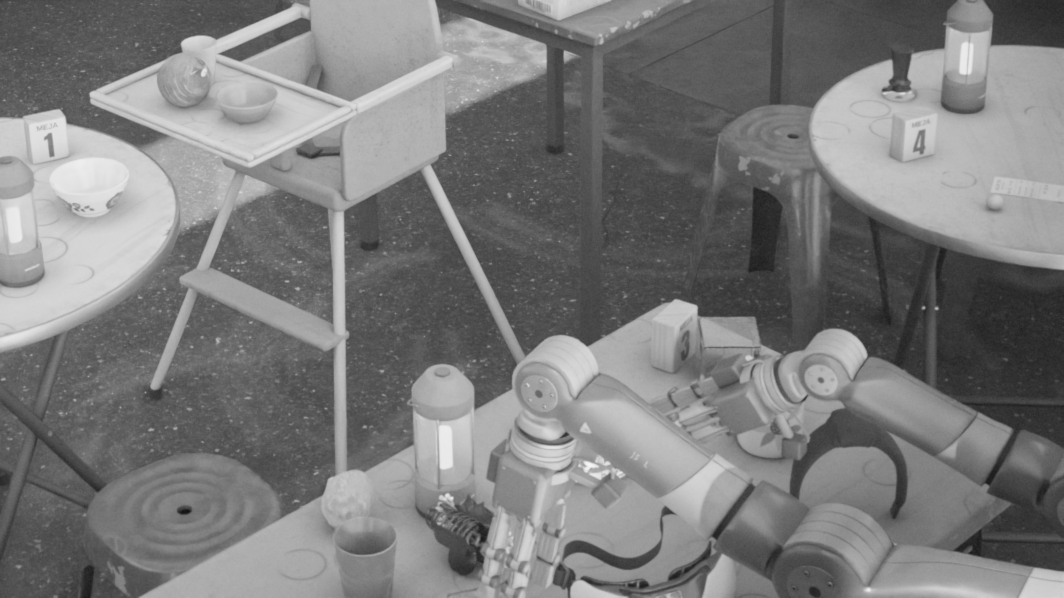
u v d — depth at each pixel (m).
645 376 2.799
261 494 3.073
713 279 4.465
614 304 4.390
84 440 4.008
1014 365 4.086
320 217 4.818
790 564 1.828
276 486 3.839
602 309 4.373
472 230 4.724
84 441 4.005
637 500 2.541
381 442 3.956
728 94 5.327
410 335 4.314
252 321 4.397
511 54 5.635
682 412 2.371
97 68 5.680
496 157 5.063
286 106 3.671
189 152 5.169
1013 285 4.373
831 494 2.530
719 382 2.354
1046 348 4.137
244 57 5.701
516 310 4.387
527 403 1.946
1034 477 2.157
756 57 5.534
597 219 4.104
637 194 4.848
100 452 3.968
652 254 4.581
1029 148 3.369
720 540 1.868
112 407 4.112
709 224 4.140
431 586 2.406
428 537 2.493
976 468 2.192
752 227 4.412
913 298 3.503
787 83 4.485
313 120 3.612
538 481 1.956
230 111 3.580
